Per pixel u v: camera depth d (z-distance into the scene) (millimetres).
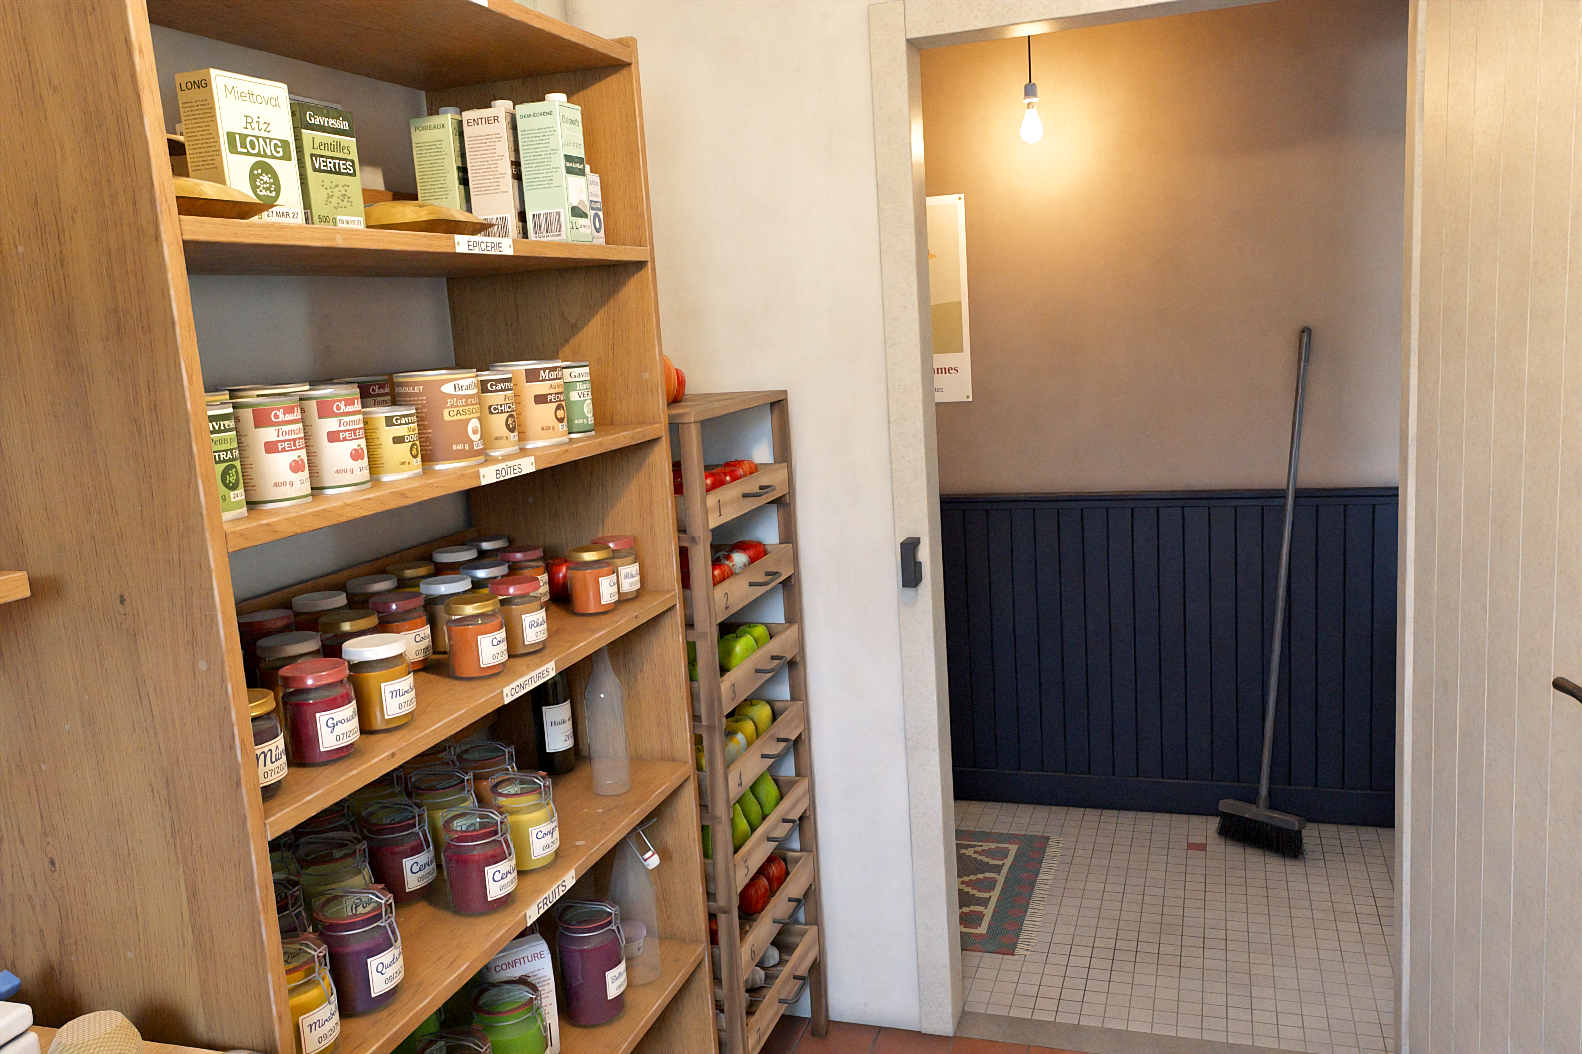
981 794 3984
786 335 2571
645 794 2038
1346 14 3319
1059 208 3626
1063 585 3793
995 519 3822
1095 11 2275
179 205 1186
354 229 1344
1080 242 3625
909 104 2414
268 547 1775
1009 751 3939
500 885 1654
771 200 2531
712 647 2164
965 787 3996
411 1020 1428
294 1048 1251
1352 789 3638
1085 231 3615
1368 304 3422
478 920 1642
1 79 1127
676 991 2110
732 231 2568
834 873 2754
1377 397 3456
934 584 2592
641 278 2044
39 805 1273
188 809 1213
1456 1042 2141
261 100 1378
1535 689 1765
